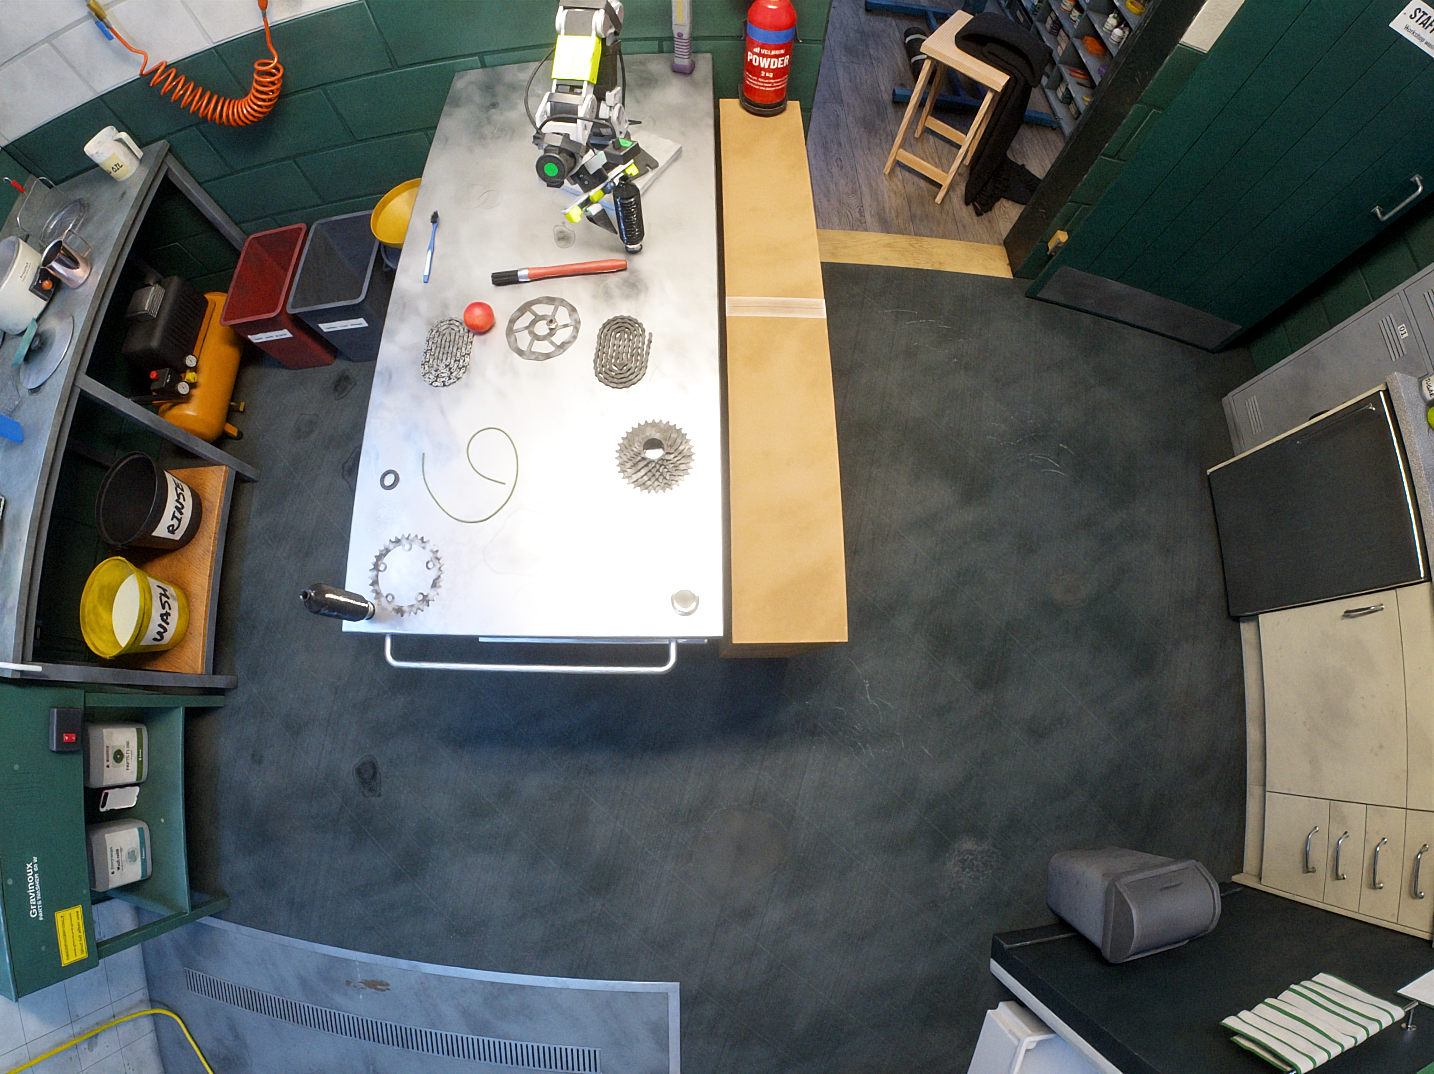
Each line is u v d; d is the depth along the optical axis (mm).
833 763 1746
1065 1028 1155
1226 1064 746
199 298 1622
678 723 1770
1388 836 1029
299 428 1954
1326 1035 642
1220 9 835
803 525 1120
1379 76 715
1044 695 1778
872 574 1853
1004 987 1595
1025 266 1997
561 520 998
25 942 814
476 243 1109
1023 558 1863
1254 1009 823
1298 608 1486
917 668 1798
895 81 2291
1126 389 1987
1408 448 1024
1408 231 1138
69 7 698
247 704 1767
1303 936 1104
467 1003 1590
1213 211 1365
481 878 1675
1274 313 1860
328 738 1751
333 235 1743
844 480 1910
